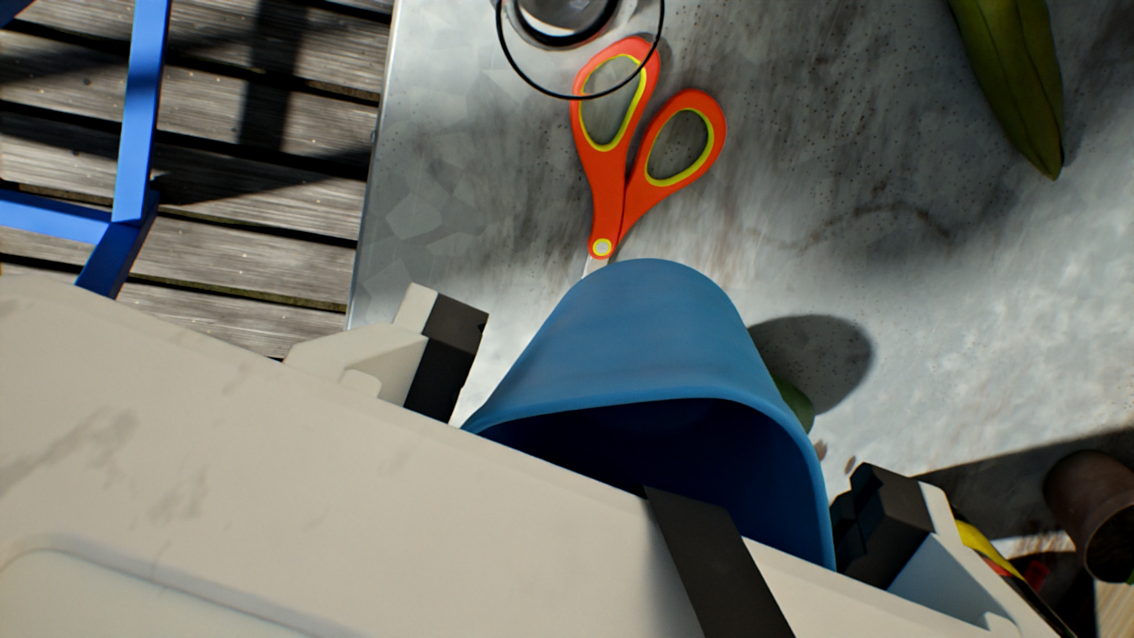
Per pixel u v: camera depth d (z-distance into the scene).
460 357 0.167
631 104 0.478
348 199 1.390
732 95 0.487
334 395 0.130
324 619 0.103
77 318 0.124
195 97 1.300
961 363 0.582
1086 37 0.499
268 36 1.277
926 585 0.175
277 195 1.374
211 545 0.104
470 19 0.454
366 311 0.515
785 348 0.561
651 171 0.500
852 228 0.532
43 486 0.103
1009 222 0.542
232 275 1.420
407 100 0.467
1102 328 0.584
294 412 0.124
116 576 0.101
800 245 0.532
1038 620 0.164
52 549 0.100
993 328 0.573
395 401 0.169
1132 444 0.629
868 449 0.604
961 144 0.517
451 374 0.169
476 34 0.458
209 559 0.103
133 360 0.121
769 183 0.513
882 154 0.514
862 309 0.556
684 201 0.510
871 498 0.181
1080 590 0.672
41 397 0.112
